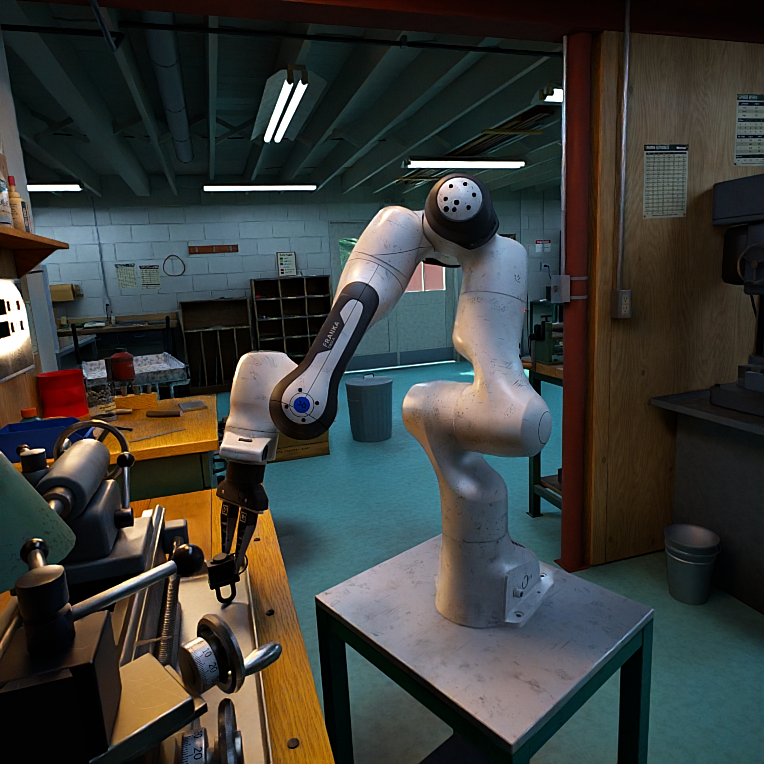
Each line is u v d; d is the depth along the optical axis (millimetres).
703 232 2263
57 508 553
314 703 675
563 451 2316
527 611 896
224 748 331
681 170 2179
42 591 295
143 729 322
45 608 297
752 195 2027
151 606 673
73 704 287
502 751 674
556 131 4621
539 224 7869
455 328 884
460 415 833
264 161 5912
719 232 2287
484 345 837
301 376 792
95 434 1522
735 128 2224
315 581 2398
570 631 856
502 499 868
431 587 995
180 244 6511
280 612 863
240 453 811
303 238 6922
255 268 6809
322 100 3948
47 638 299
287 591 920
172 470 1402
